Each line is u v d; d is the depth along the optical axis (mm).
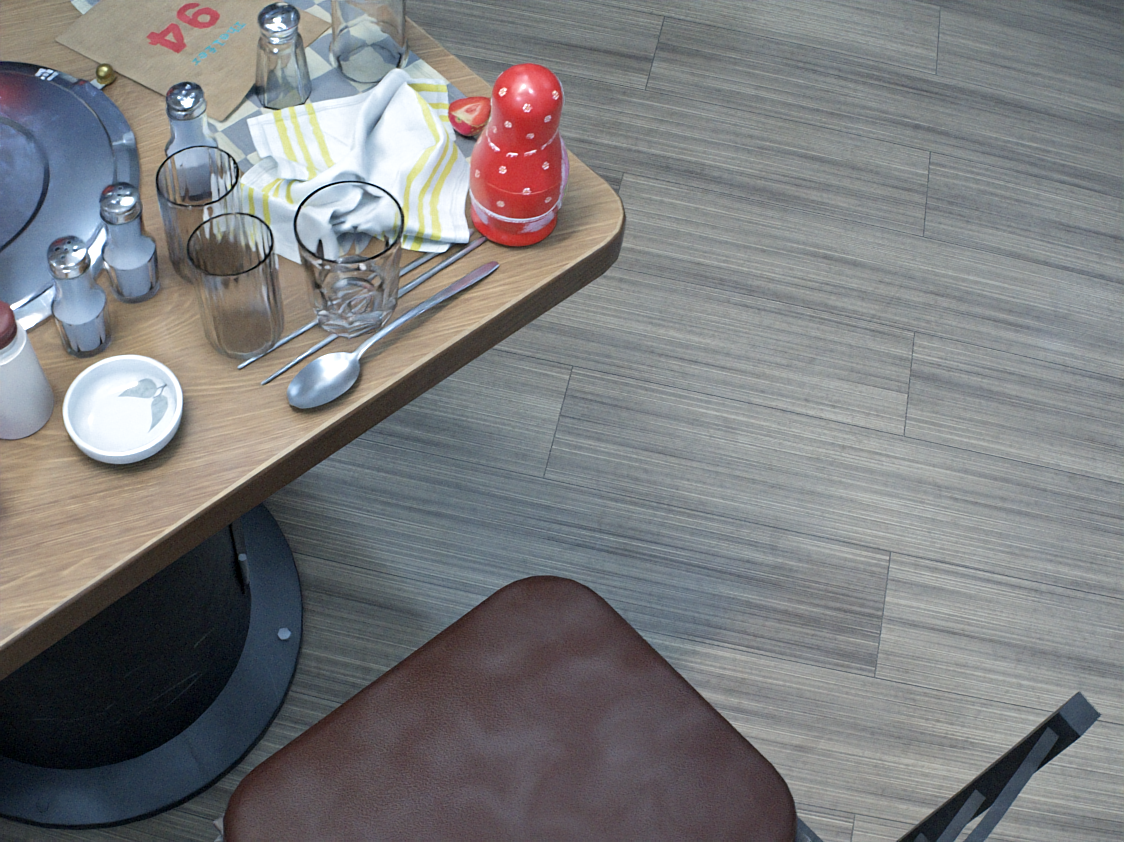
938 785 1899
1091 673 1994
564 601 1486
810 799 1882
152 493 1207
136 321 1297
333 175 1335
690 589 2034
